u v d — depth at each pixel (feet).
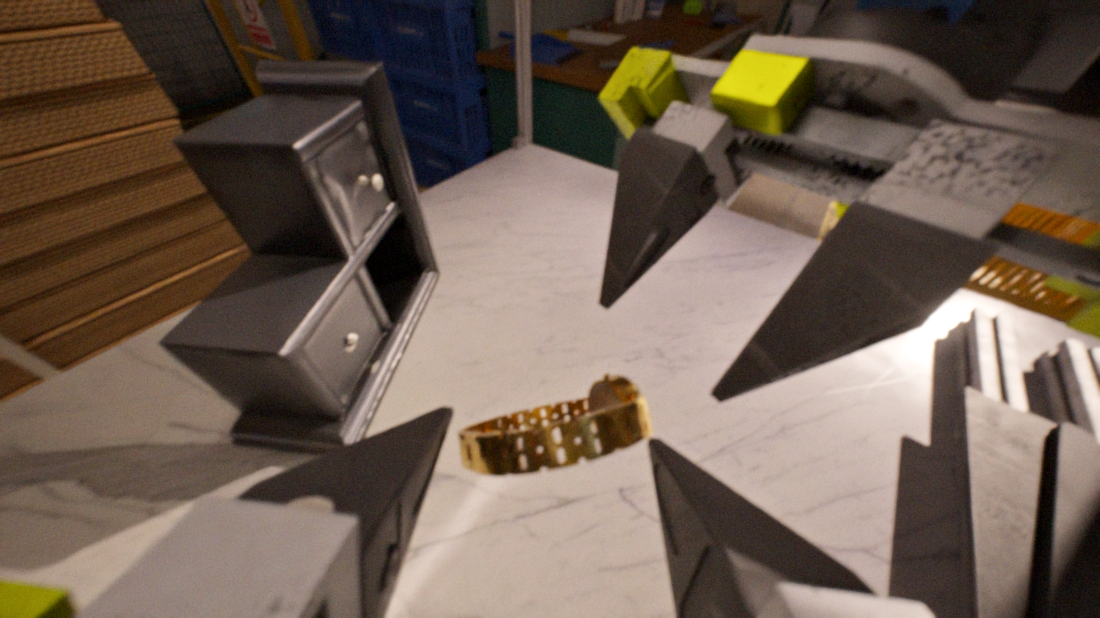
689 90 0.494
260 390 0.915
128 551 0.851
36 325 1.285
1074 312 3.666
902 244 0.264
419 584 0.816
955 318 1.402
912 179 0.289
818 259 0.298
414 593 0.805
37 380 1.337
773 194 7.897
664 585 0.821
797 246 1.706
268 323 0.842
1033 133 0.267
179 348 0.809
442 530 0.890
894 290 0.265
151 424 1.065
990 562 0.761
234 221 0.946
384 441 0.299
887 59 0.295
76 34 1.056
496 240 1.706
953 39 0.287
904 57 0.291
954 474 0.999
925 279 0.254
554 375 1.200
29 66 1.016
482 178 2.117
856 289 0.280
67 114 1.116
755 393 1.164
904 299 0.261
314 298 0.898
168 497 0.931
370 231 1.097
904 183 0.292
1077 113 11.759
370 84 0.977
